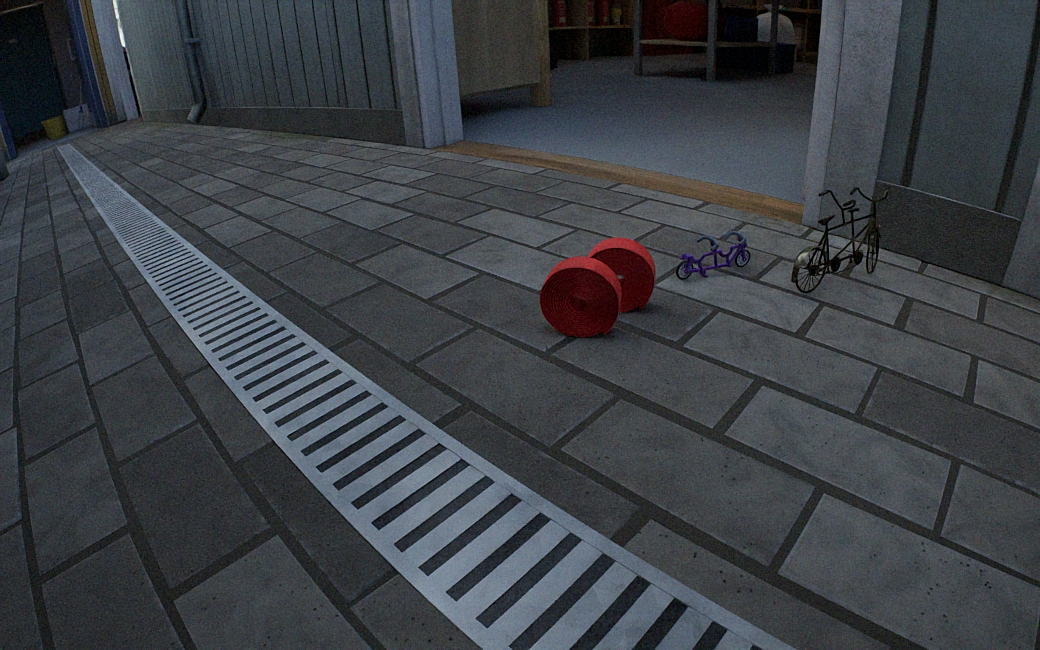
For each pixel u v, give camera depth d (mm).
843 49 709
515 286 735
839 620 312
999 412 463
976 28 567
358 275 792
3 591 322
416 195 1127
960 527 355
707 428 483
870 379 525
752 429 476
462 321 664
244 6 1951
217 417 521
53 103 6100
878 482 407
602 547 376
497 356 595
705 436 474
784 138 1526
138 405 541
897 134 717
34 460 462
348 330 661
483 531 395
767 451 451
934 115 665
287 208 1128
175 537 388
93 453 473
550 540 384
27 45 5475
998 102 591
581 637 319
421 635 323
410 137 1544
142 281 854
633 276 637
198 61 2594
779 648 297
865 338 590
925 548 345
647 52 4973
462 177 1225
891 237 789
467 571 364
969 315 624
